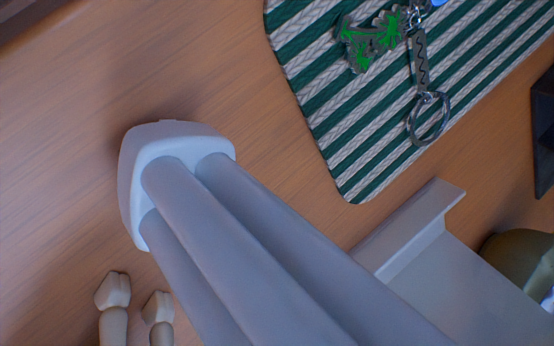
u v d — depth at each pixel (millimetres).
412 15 174
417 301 320
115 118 131
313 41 157
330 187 204
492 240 336
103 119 129
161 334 158
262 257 72
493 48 225
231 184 100
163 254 98
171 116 142
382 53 173
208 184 107
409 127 205
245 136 162
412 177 241
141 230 109
